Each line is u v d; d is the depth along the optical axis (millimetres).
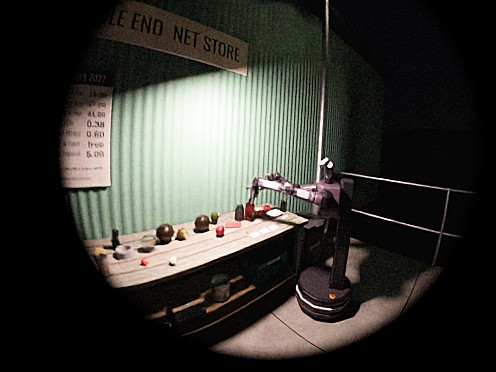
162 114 1451
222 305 1333
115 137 1232
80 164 1055
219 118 1804
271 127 2284
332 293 1493
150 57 1339
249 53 1994
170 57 1442
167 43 1394
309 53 2714
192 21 1510
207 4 1618
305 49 2655
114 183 1236
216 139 1782
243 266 1701
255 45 2041
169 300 1164
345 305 1497
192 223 1603
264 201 2271
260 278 1579
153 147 1414
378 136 5147
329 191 1495
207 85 1698
